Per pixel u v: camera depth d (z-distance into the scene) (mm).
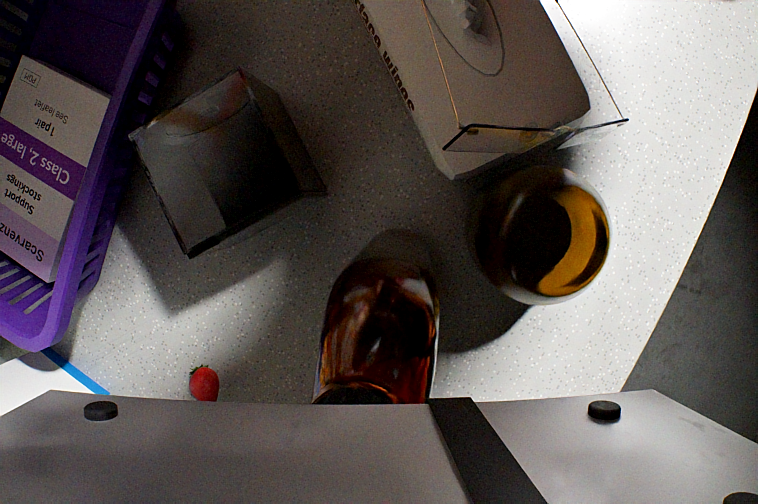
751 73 300
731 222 1192
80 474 55
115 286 344
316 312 336
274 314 338
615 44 305
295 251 333
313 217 330
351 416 83
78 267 274
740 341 1221
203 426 76
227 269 337
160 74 309
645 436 70
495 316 329
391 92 318
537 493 54
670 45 303
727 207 1189
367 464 65
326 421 81
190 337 344
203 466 62
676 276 318
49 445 62
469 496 56
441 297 330
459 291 329
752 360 1224
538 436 74
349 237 330
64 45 326
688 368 1239
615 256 320
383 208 326
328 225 330
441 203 324
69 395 83
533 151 316
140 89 265
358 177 325
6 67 314
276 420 80
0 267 321
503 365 332
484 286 327
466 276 327
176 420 77
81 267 277
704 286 1214
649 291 321
